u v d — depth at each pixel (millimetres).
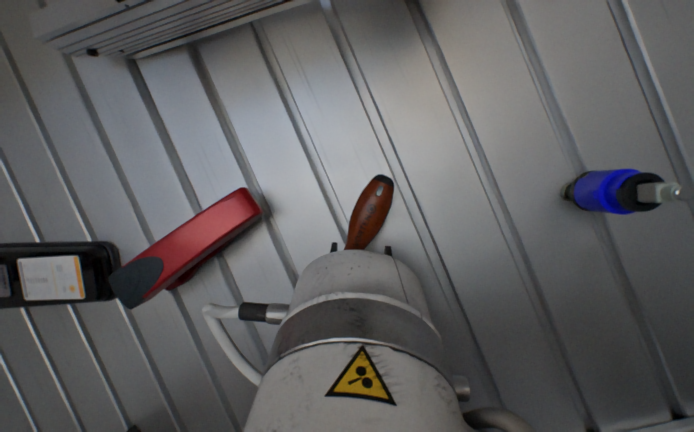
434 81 223
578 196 194
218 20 221
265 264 261
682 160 204
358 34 228
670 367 216
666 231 208
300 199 249
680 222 206
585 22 203
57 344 310
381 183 214
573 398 241
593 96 207
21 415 329
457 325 239
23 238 303
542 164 216
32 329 315
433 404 83
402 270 155
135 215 279
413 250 238
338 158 241
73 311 304
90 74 270
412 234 237
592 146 210
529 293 238
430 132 227
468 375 241
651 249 210
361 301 109
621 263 216
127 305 234
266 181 253
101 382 305
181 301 288
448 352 242
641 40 199
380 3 223
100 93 270
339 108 236
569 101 209
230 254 266
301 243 253
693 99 197
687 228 205
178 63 255
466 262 232
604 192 174
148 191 273
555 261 222
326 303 111
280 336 114
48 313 307
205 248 221
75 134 279
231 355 154
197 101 256
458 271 234
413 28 221
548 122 213
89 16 199
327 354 91
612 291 217
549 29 207
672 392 221
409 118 228
